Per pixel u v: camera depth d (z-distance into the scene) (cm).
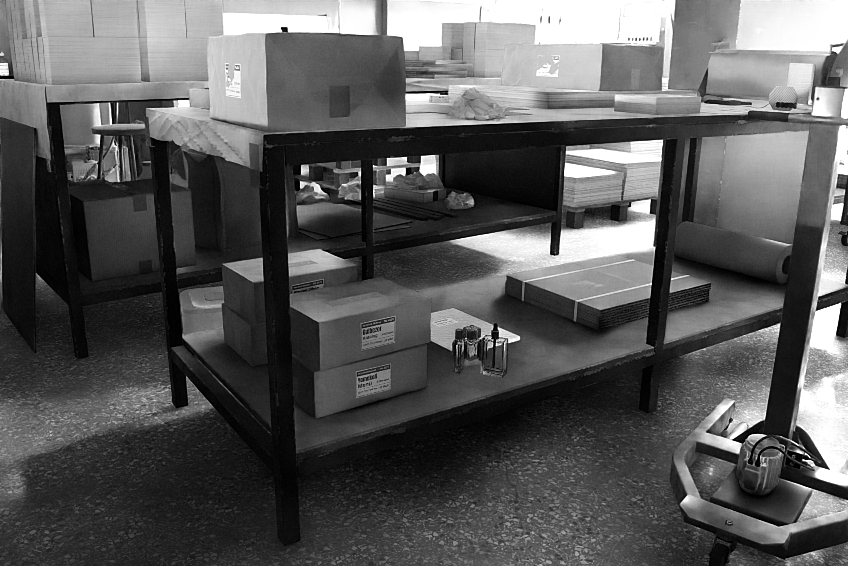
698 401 238.8
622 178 499.0
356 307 180.9
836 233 482.3
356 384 181.1
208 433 214.3
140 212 274.5
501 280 289.5
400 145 156.7
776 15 387.9
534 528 172.9
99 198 265.5
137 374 252.9
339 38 145.4
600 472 196.9
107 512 175.6
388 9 787.9
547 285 259.8
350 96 149.1
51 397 234.3
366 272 336.4
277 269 147.7
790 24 396.8
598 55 232.6
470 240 446.8
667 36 869.6
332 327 173.0
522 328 238.3
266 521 173.9
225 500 181.9
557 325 241.4
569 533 171.1
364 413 180.0
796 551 159.1
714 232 310.8
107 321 302.8
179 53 275.0
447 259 404.0
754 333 299.7
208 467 196.4
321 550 164.0
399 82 154.5
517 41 392.8
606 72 234.3
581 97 227.0
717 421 208.5
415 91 330.1
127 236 273.5
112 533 167.8
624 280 267.0
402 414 179.8
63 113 451.5
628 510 180.1
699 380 254.7
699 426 204.0
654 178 517.5
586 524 174.5
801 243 169.4
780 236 440.8
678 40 402.6
